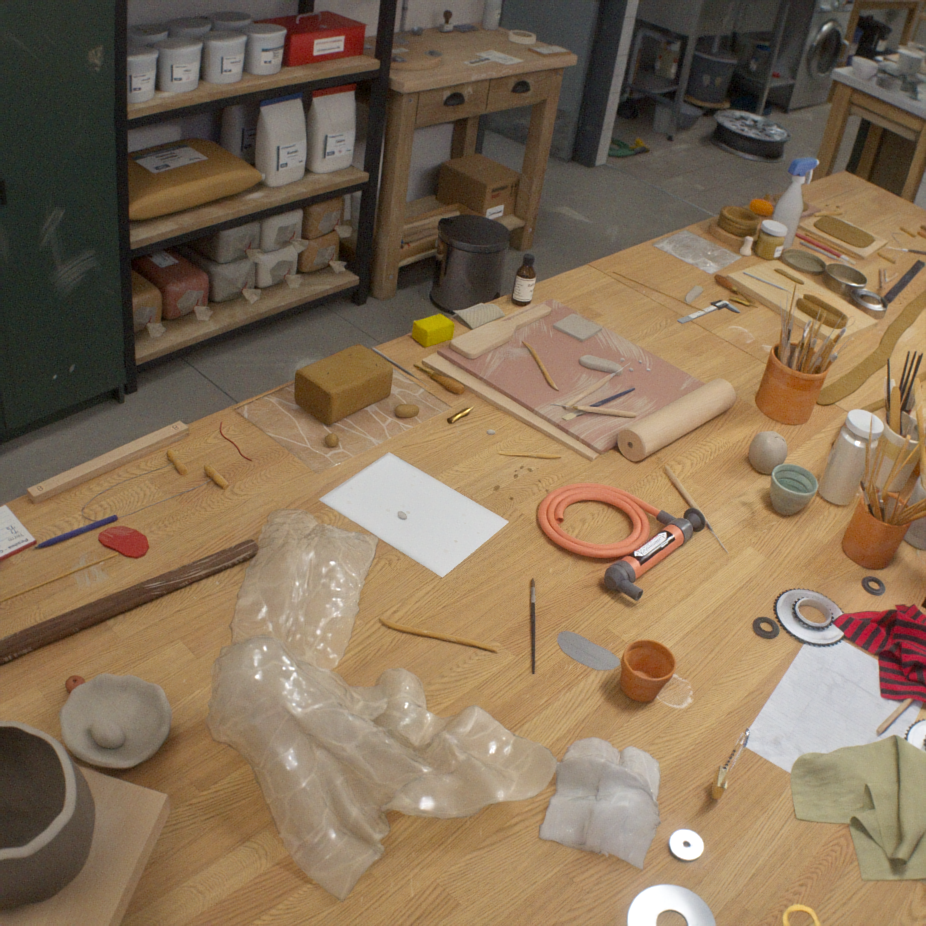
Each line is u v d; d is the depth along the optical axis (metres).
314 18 3.116
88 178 2.571
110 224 2.704
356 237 3.846
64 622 1.352
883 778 1.326
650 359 2.084
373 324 3.638
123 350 2.979
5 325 2.624
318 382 1.780
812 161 2.543
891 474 1.627
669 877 1.193
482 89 3.520
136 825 1.060
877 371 2.226
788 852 1.234
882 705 1.446
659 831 1.245
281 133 3.122
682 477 1.822
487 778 1.191
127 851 1.033
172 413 3.105
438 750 1.242
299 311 3.521
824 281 2.538
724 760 1.343
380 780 1.221
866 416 1.747
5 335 2.641
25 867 0.879
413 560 1.578
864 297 2.478
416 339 2.057
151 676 1.340
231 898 1.106
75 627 1.361
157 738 1.214
